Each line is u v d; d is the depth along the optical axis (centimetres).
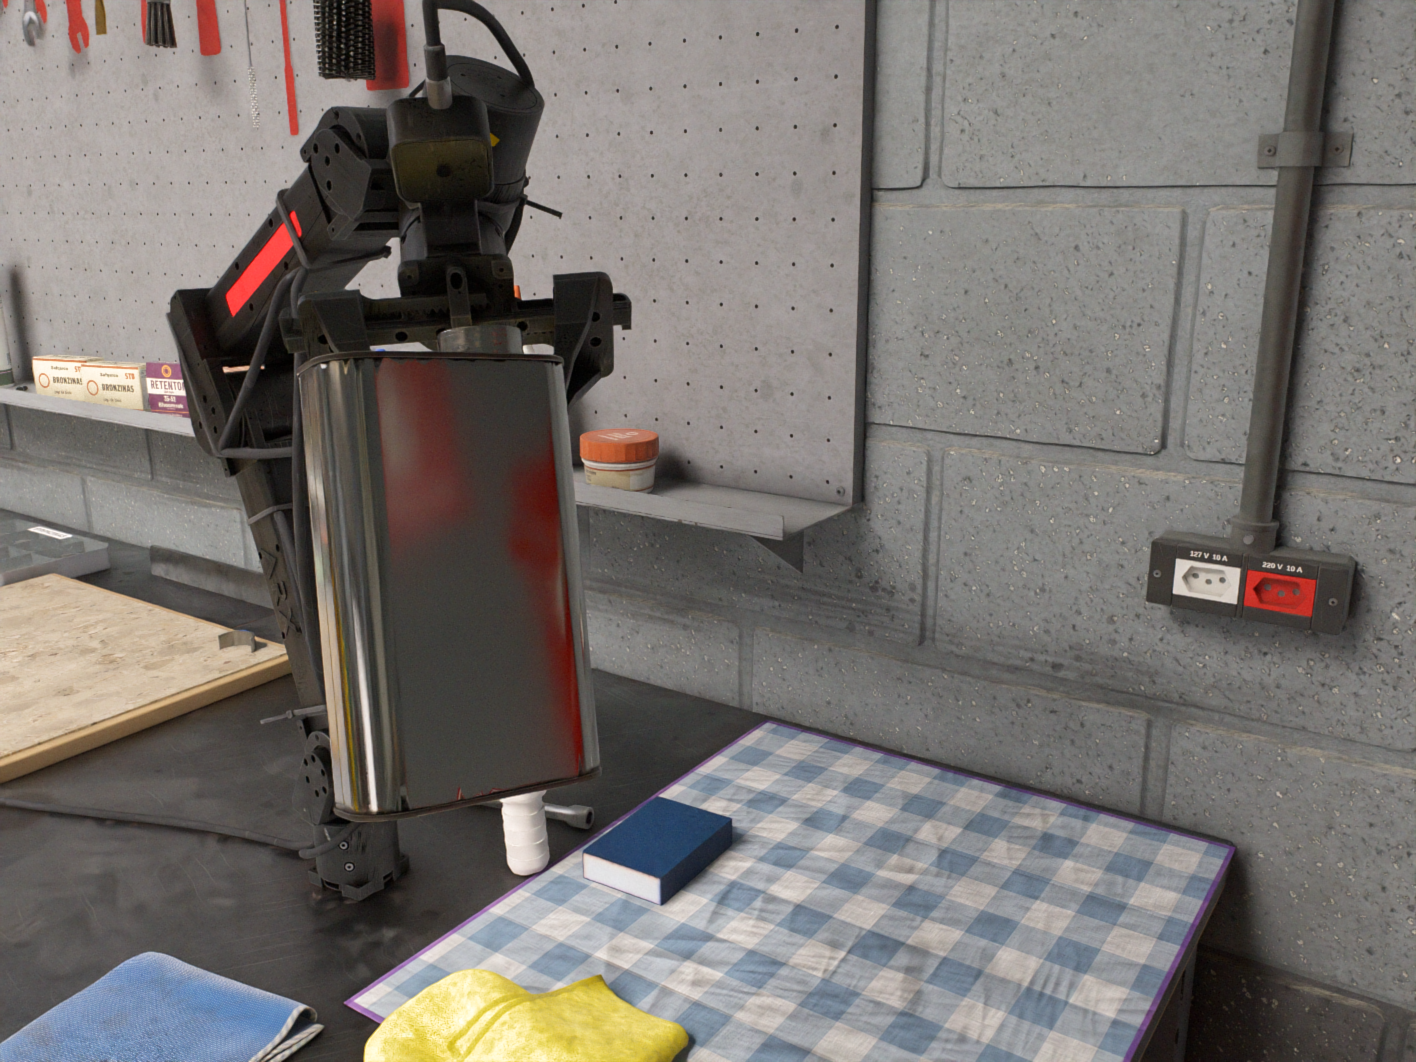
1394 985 92.3
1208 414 90.7
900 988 78.4
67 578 158.2
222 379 84.0
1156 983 78.8
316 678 81.3
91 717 115.4
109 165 159.8
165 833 98.4
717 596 121.0
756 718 119.1
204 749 113.2
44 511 194.8
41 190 170.4
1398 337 82.6
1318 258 84.3
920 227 100.3
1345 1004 94.8
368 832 88.4
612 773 108.0
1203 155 87.0
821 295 104.6
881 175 101.2
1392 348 83.0
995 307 98.2
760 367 109.7
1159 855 93.9
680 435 116.5
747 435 112.1
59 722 114.3
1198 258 89.0
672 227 111.7
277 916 87.0
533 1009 71.3
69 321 174.0
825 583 113.4
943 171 98.1
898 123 99.3
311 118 135.9
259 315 81.0
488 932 84.7
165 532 175.7
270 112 139.5
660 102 109.4
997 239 96.8
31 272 176.8
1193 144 87.2
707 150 107.8
